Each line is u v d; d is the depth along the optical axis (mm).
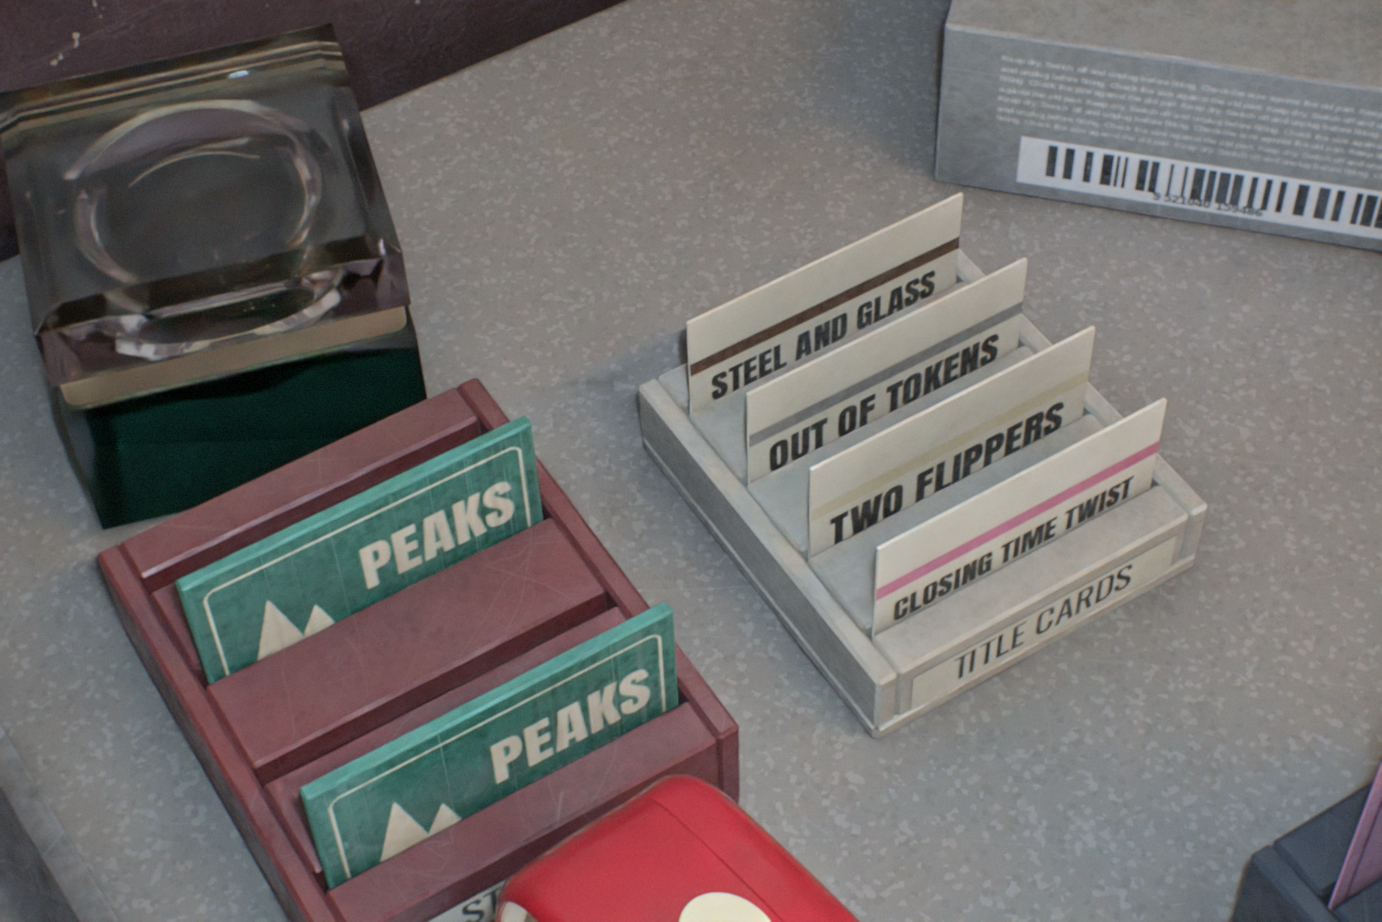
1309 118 657
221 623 551
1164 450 644
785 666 604
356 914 522
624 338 675
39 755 593
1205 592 614
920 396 626
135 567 584
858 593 585
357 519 552
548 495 594
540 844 537
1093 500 594
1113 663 601
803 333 629
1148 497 601
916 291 644
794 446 610
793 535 597
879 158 718
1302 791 577
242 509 594
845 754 587
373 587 573
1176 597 614
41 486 647
